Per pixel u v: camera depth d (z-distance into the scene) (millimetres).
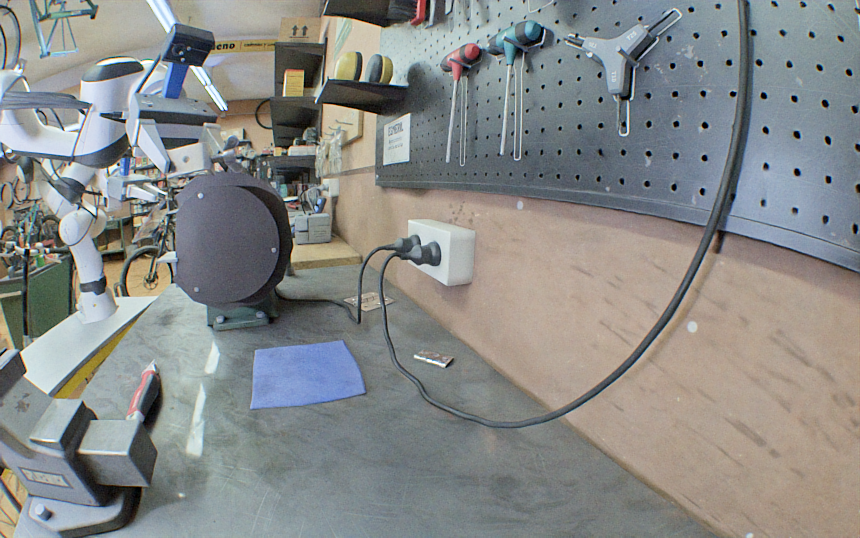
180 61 264
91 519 95
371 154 901
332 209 1591
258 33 2545
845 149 53
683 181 177
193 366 374
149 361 360
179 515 156
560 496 217
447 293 566
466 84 408
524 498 221
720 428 160
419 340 510
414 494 229
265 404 325
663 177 192
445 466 262
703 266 183
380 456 272
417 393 375
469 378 408
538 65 284
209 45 275
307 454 263
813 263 96
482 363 445
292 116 2115
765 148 111
